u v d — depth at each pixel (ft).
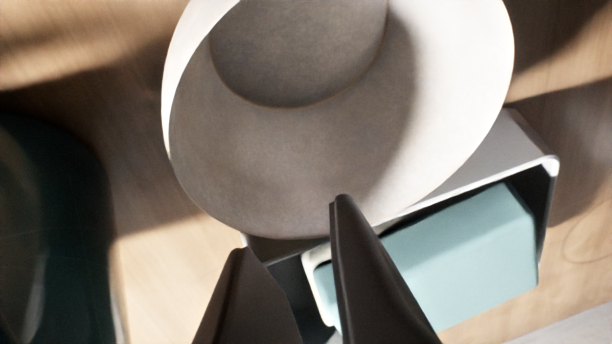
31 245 0.493
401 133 0.679
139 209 0.763
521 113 0.859
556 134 0.919
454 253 0.748
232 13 0.595
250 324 0.253
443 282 0.782
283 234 0.627
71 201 0.565
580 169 1.008
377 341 0.181
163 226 0.798
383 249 0.264
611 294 1.426
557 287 1.307
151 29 0.596
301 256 0.814
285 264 0.919
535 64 0.797
